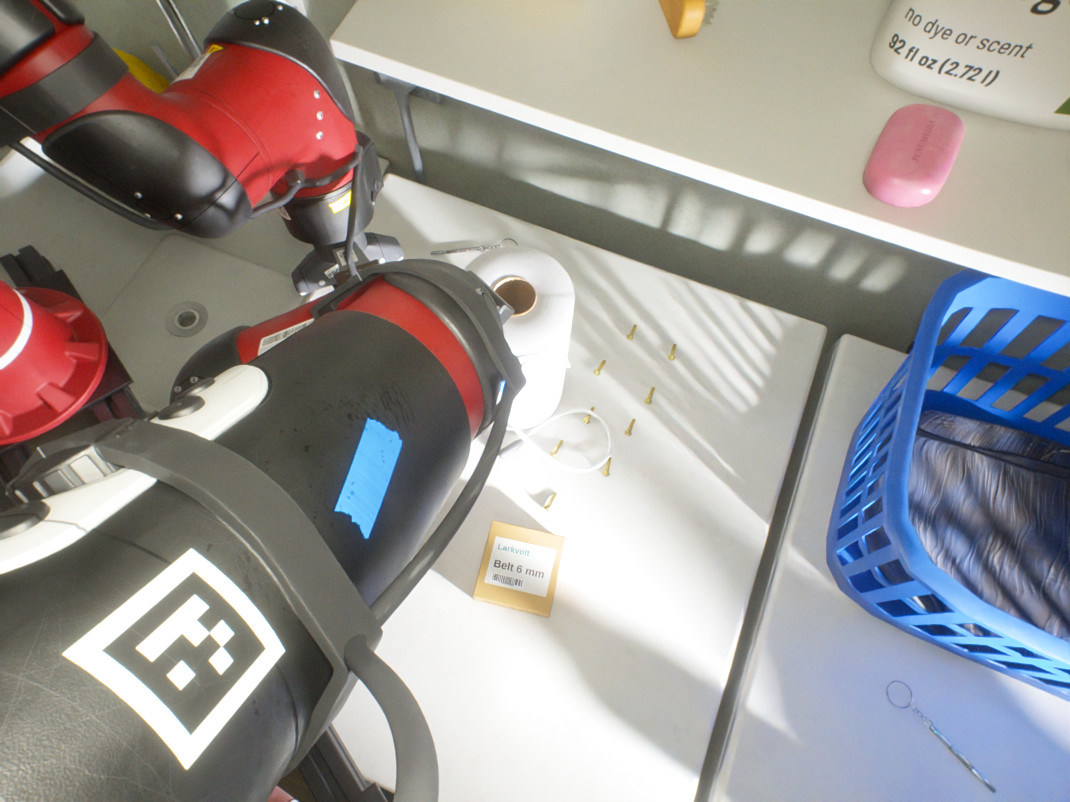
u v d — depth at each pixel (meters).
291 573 0.168
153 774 0.131
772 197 0.558
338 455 0.202
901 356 0.963
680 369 0.949
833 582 0.844
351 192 0.578
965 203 0.546
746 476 0.893
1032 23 0.512
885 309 1.069
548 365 0.759
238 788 0.148
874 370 0.954
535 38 0.605
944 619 0.680
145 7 1.141
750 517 0.873
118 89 0.415
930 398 0.900
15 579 0.140
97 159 0.425
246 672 0.152
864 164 0.559
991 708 0.796
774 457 0.903
